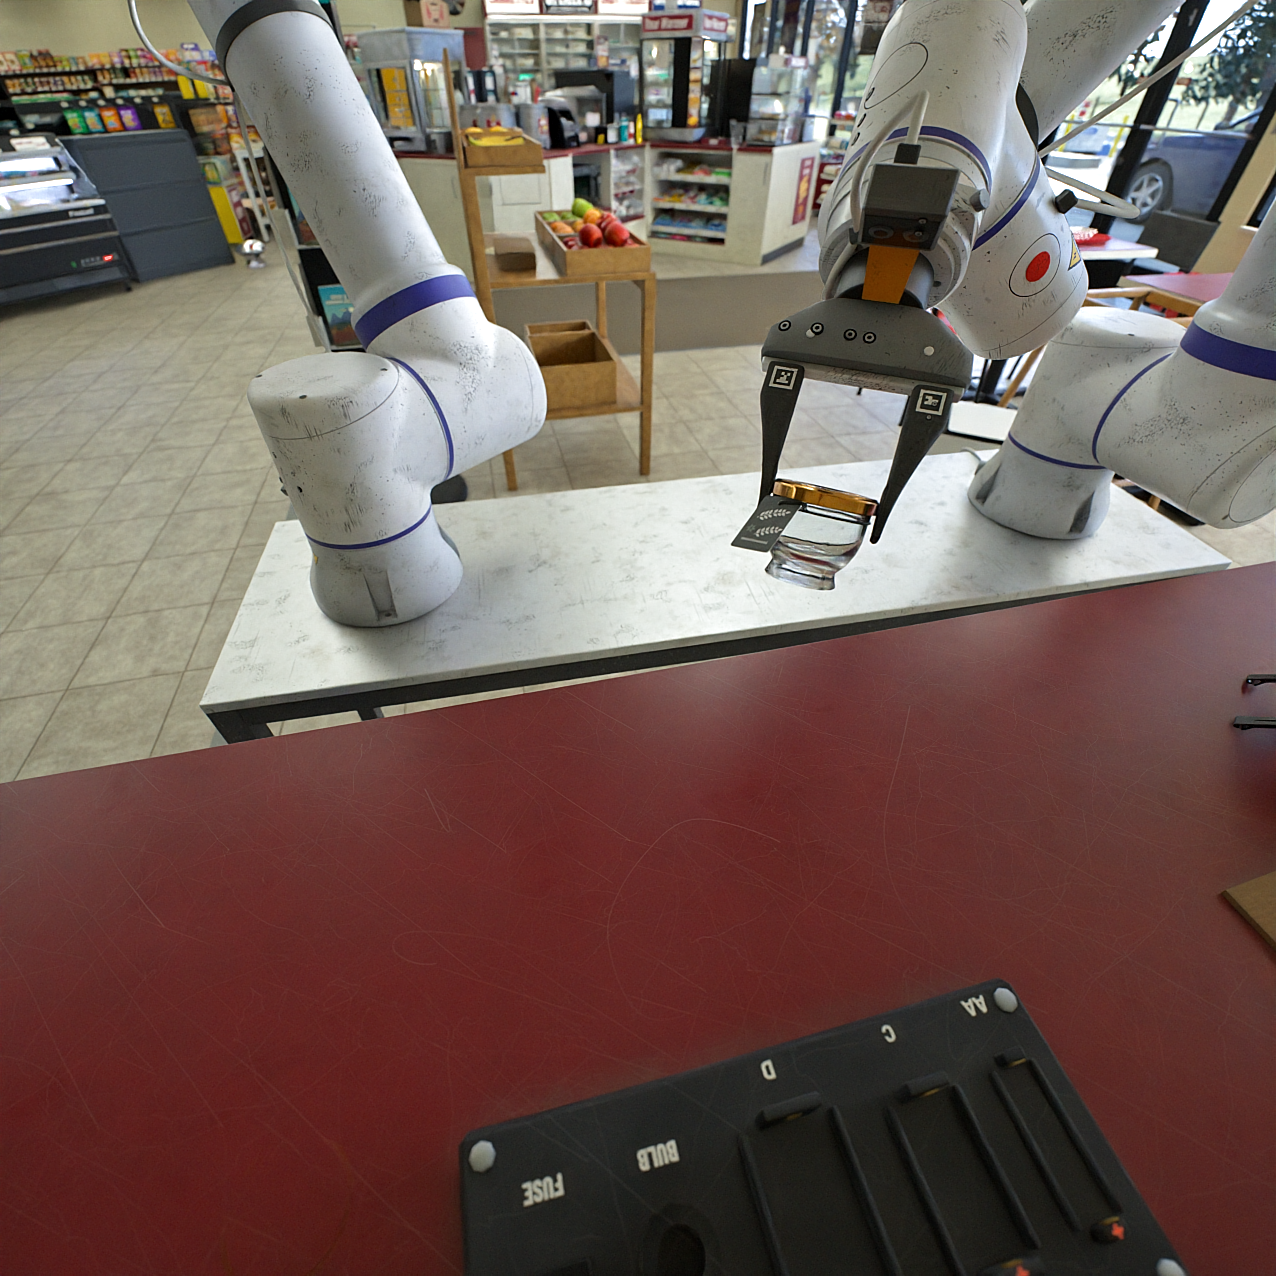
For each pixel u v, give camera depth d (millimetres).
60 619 1861
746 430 2828
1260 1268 217
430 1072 269
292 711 698
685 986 295
